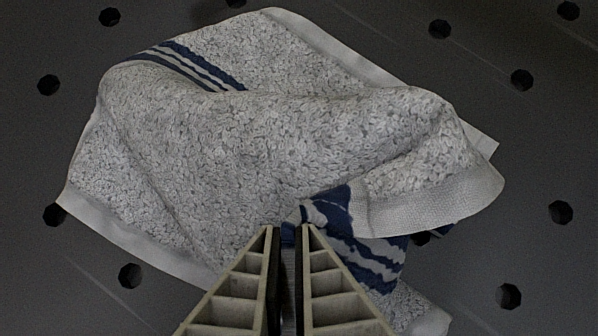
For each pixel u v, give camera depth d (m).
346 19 0.254
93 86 0.248
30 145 0.241
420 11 0.254
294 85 0.241
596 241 0.225
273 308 0.099
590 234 0.226
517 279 0.222
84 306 0.223
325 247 0.114
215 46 0.238
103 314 0.222
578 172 0.232
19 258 0.229
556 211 0.240
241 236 0.171
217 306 0.096
